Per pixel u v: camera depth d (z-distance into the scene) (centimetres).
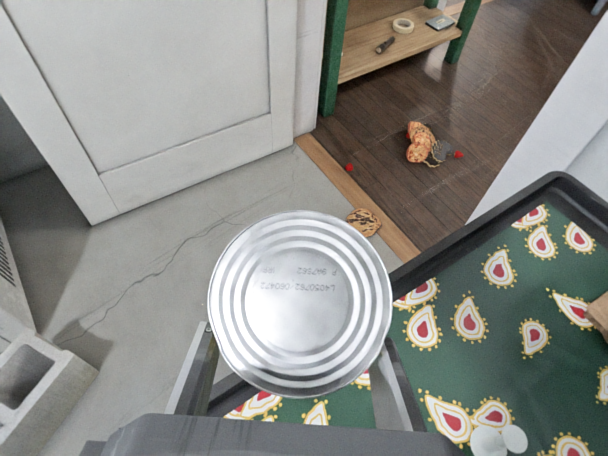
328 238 16.9
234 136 163.0
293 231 17.0
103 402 122.5
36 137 119.4
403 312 54.4
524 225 63.9
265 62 146.0
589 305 53.8
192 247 154.9
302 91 171.7
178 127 146.2
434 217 169.3
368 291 16.5
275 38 139.4
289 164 182.0
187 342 134.2
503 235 62.6
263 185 174.2
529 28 260.3
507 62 237.1
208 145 158.9
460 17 213.9
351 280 16.6
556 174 66.6
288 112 169.8
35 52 104.2
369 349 16.1
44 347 112.5
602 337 53.9
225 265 16.8
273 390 16.0
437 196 175.9
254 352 16.2
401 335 52.6
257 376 16.0
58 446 115.4
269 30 135.8
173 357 131.2
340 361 16.0
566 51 247.2
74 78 114.1
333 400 47.7
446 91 218.3
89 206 149.0
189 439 11.1
